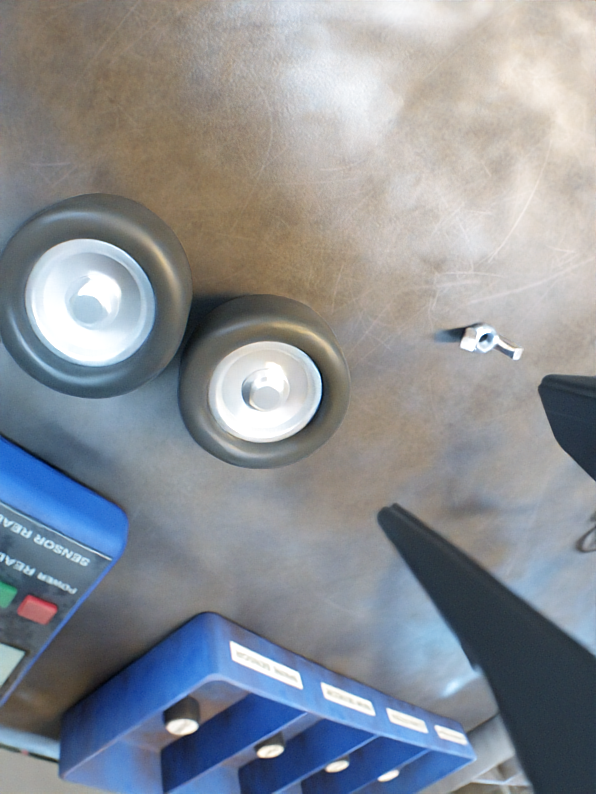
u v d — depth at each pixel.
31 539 0.147
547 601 0.413
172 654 0.233
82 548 0.161
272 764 0.346
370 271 0.192
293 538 0.250
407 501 0.273
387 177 0.173
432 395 0.241
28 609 0.156
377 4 0.134
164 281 0.119
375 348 0.213
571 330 0.258
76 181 0.121
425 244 0.196
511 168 0.193
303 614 0.286
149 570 0.216
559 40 0.167
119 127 0.119
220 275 0.164
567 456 0.315
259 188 0.154
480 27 0.152
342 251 0.182
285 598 0.272
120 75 0.110
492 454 0.283
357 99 0.151
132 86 0.114
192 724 0.256
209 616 0.245
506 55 0.163
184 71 0.119
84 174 0.121
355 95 0.150
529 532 0.342
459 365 0.239
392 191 0.177
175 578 0.227
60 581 0.162
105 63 0.106
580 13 0.163
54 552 0.155
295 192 0.161
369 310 0.202
